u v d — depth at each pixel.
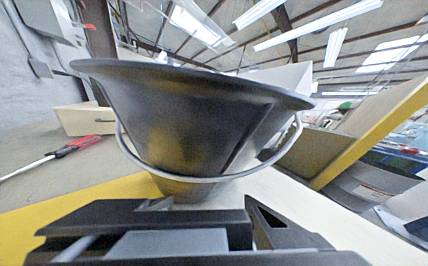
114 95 0.064
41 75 0.460
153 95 0.051
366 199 0.839
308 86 1.217
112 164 0.227
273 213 0.062
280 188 0.229
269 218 0.062
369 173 0.819
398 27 2.803
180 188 0.124
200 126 0.060
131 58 2.376
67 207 0.134
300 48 4.342
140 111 0.061
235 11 2.930
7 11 0.369
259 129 0.073
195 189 0.125
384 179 0.762
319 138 1.090
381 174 0.771
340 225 0.166
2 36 0.356
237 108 0.055
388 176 0.748
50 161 0.209
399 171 0.839
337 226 0.164
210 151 0.077
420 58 3.521
